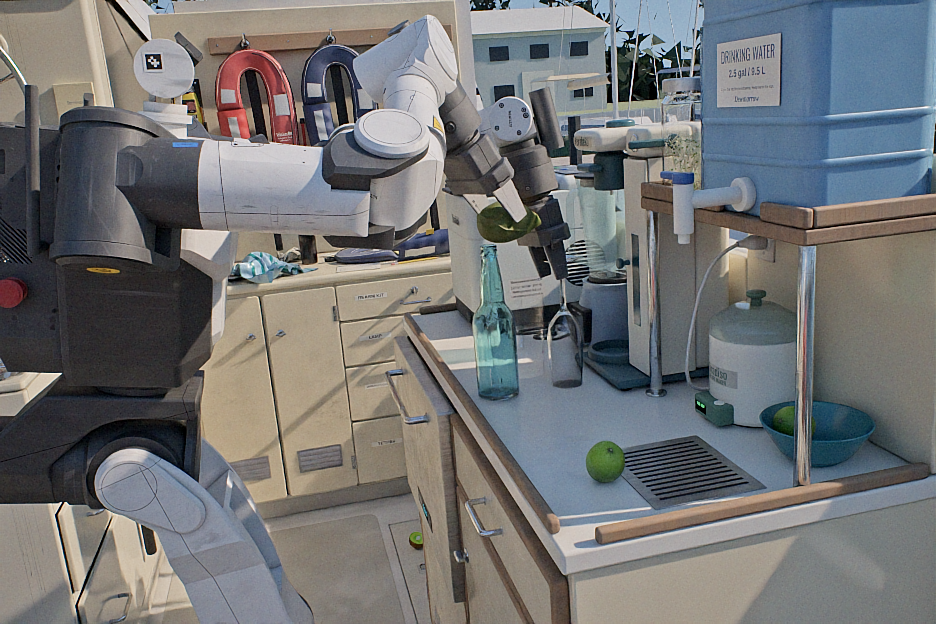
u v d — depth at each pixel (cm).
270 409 273.7
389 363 280.2
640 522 87.6
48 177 90.0
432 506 160.1
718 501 94.2
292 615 115.7
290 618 114.1
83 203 75.3
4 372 157.9
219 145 79.4
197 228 80.9
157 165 76.8
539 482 102.3
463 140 107.6
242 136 287.8
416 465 177.0
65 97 264.6
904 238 95.5
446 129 105.3
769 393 110.6
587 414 123.1
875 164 86.4
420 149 81.4
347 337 274.6
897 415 100.4
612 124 132.7
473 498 128.5
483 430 116.7
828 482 92.9
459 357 155.9
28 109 84.5
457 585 147.8
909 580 99.0
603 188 134.3
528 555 98.0
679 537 88.9
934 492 96.3
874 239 100.4
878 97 84.7
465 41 311.0
